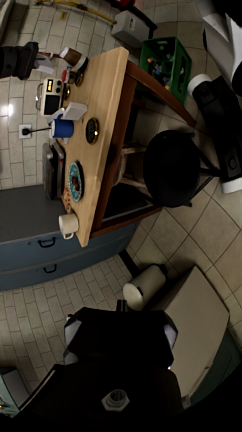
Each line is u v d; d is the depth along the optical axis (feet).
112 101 0.982
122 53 0.739
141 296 2.480
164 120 2.669
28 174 2.897
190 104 1.924
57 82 1.781
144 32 1.547
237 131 0.893
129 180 2.784
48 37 1.405
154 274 2.972
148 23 1.610
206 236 1.997
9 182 2.723
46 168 2.152
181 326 1.125
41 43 1.434
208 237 1.949
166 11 1.030
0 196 2.511
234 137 0.949
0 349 1.272
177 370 0.534
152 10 1.348
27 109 2.123
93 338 0.228
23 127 2.252
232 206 1.421
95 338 0.228
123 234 3.705
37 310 2.506
